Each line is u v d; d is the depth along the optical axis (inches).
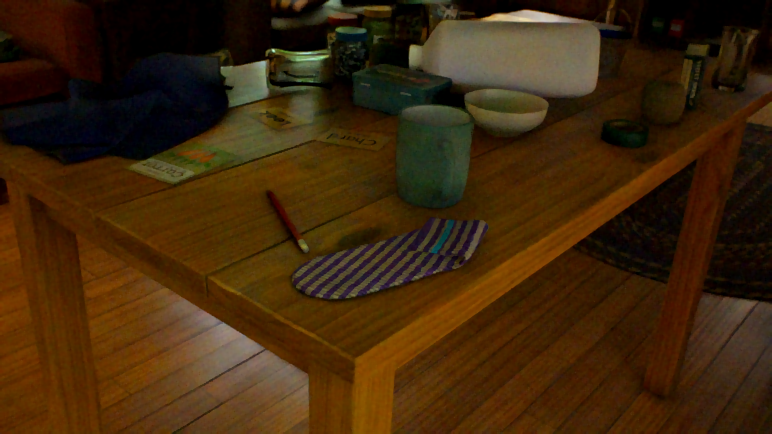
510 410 65.26
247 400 64.84
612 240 95.64
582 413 65.35
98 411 47.57
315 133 40.74
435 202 32.36
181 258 27.61
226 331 74.00
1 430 60.10
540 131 42.87
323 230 30.22
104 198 31.97
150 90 42.28
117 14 108.33
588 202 34.04
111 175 34.23
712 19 203.39
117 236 30.04
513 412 65.03
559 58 44.16
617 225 99.86
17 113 41.10
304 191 33.62
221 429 61.44
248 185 33.93
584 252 92.59
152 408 63.29
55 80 98.00
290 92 47.58
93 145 37.07
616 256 91.82
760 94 52.60
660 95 44.12
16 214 41.14
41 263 41.30
